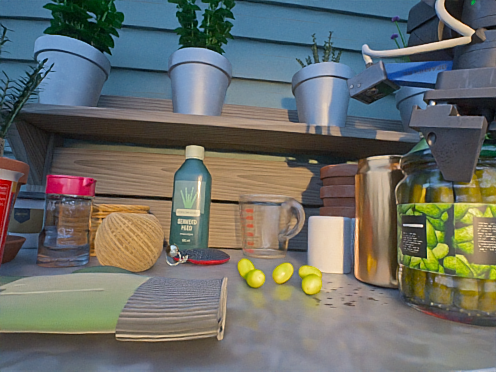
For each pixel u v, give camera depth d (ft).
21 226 1.463
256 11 2.381
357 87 0.972
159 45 2.251
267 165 2.063
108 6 1.789
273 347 0.504
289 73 2.330
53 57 1.543
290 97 2.327
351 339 0.552
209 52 1.626
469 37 0.687
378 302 0.815
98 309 0.478
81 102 1.638
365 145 1.873
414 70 0.845
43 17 2.149
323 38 2.399
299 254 1.838
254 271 0.905
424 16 0.882
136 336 0.444
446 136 0.626
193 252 1.381
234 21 2.334
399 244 0.818
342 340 0.546
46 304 0.476
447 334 0.592
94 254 1.360
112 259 1.015
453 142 0.623
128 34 2.242
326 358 0.471
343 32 2.437
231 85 2.289
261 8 2.393
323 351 0.496
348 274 1.224
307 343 0.526
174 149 2.162
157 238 1.108
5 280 0.672
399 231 0.821
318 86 1.726
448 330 0.615
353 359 0.471
